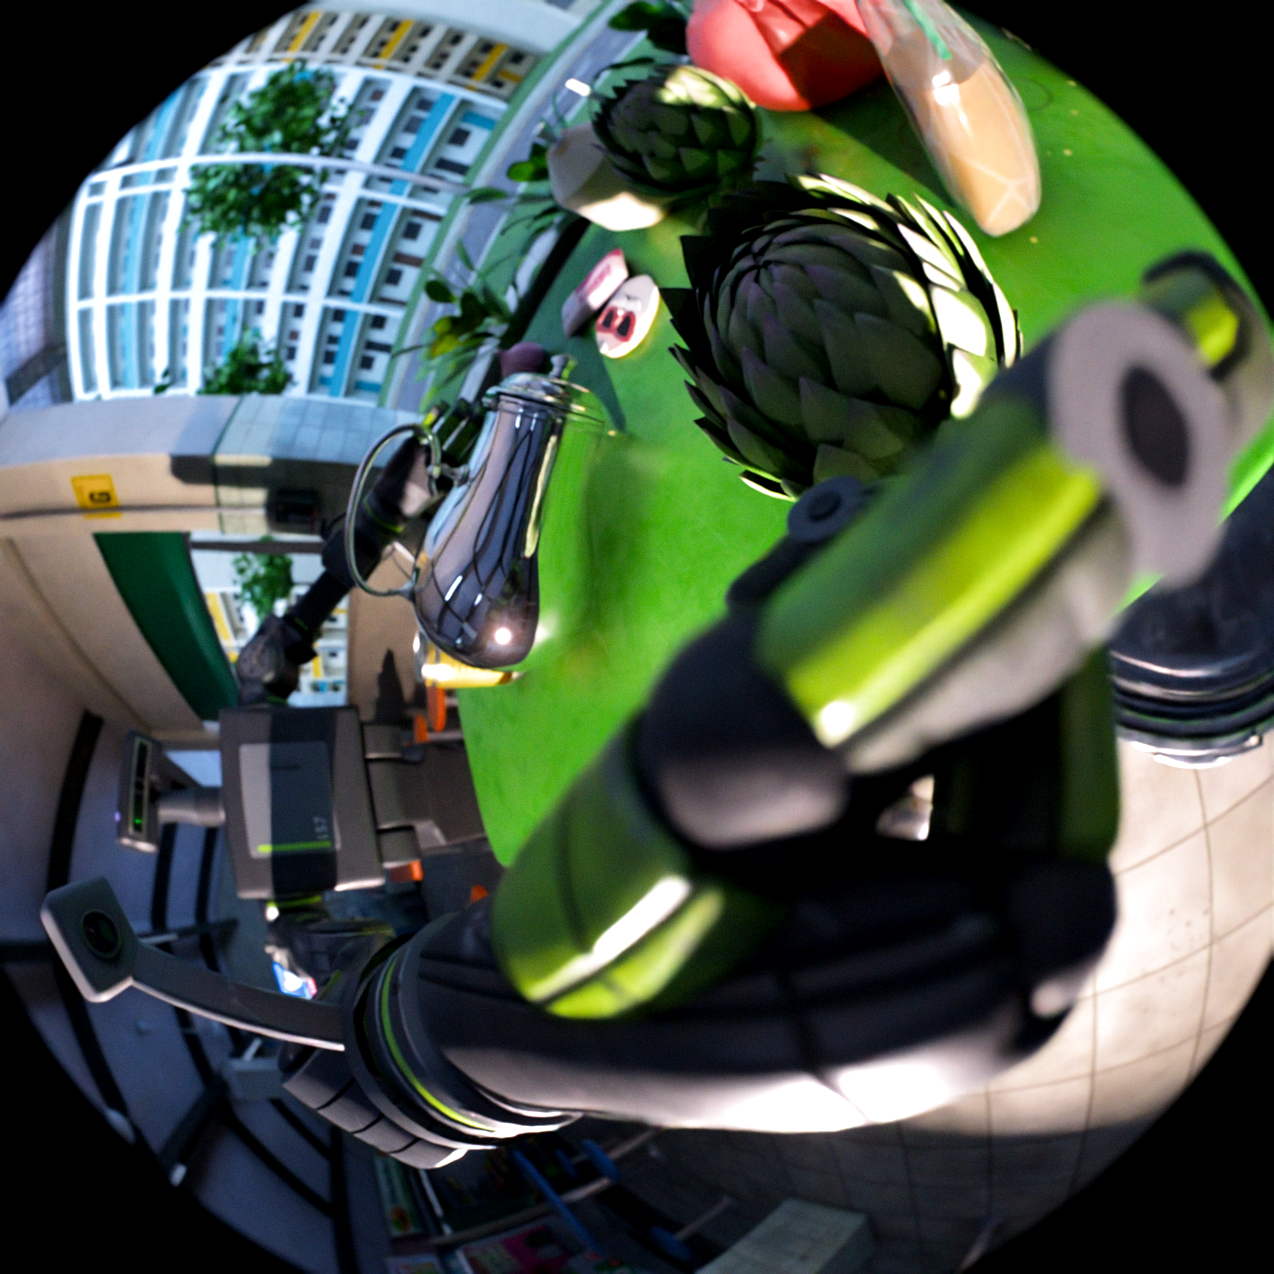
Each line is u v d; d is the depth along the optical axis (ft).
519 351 1.397
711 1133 3.463
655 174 0.518
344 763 1.739
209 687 6.895
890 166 0.387
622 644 1.067
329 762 1.694
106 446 1.963
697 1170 3.503
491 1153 11.523
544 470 0.825
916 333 0.197
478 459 0.830
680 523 0.908
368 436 4.421
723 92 0.339
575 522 0.916
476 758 2.002
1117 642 0.441
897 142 0.347
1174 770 1.004
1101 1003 0.904
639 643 1.016
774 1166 2.527
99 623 3.631
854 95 0.346
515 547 0.839
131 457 2.235
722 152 0.443
